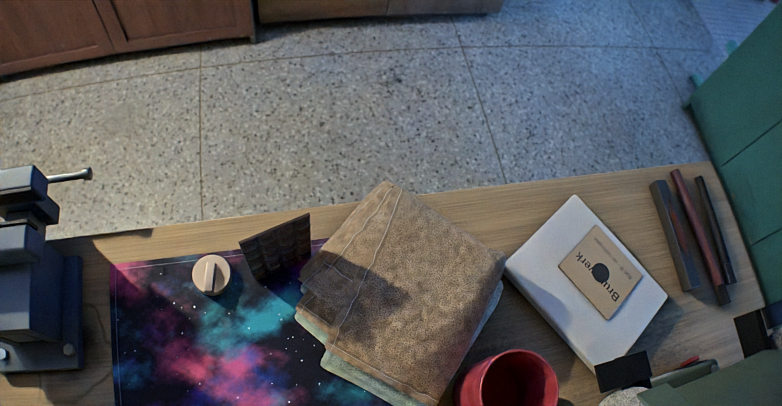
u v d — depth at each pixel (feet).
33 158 4.856
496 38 6.316
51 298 1.509
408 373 1.543
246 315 1.715
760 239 5.102
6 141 4.892
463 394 1.554
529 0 6.741
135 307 1.669
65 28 4.737
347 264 1.642
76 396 1.512
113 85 5.352
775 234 4.858
